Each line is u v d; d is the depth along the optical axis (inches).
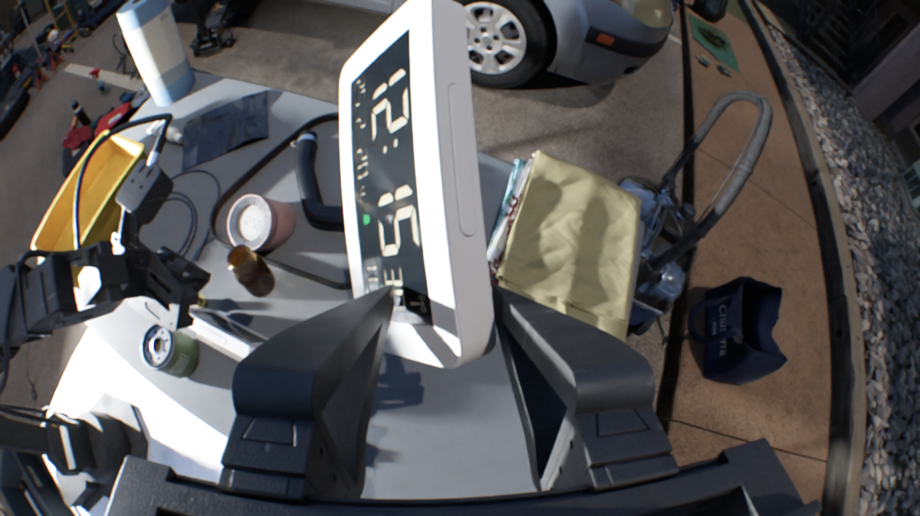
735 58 108.84
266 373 2.47
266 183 20.37
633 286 24.64
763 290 53.82
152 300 9.00
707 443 49.36
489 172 24.94
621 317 22.09
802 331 63.79
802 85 112.22
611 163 69.86
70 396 13.22
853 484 47.96
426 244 4.78
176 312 9.07
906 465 55.89
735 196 28.57
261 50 60.04
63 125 37.20
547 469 3.72
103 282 6.40
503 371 20.30
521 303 4.78
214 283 17.32
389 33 4.74
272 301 18.11
